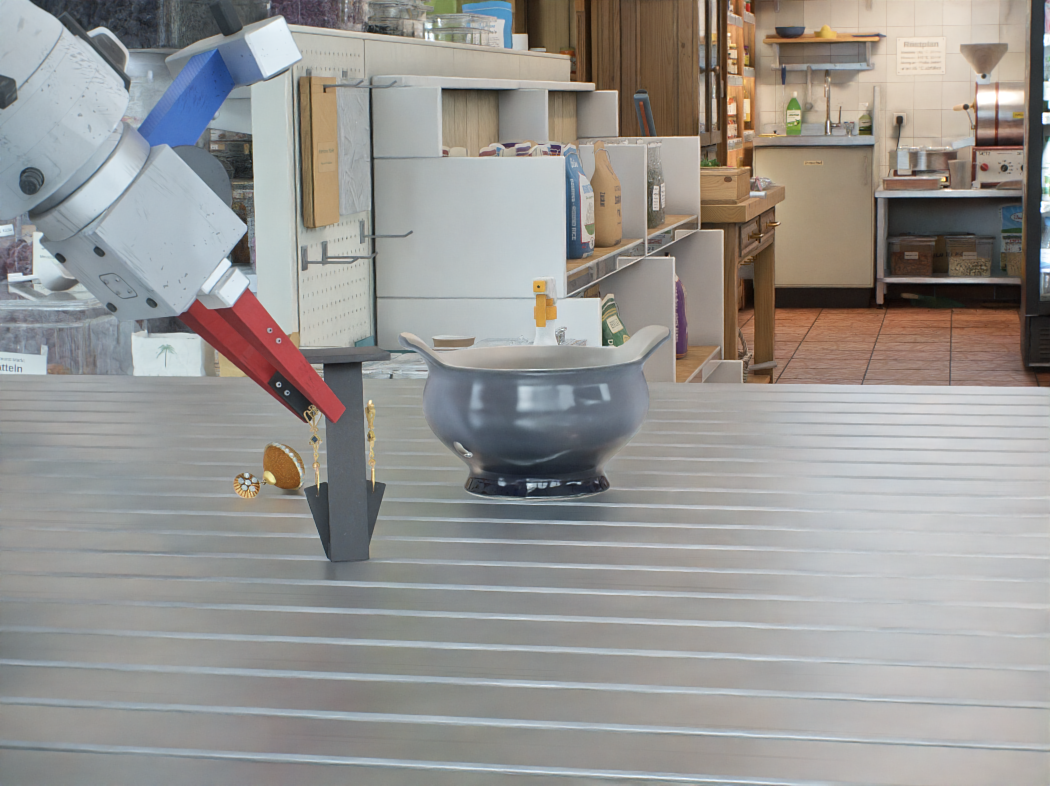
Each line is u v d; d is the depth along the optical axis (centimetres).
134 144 103.9
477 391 128.3
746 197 589.4
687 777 77.0
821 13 1178.0
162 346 299.7
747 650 94.3
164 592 107.1
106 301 108.5
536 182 364.1
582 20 833.9
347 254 357.2
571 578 109.0
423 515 126.3
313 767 78.4
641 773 77.4
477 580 108.9
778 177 1129.1
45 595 106.8
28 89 99.1
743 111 1126.6
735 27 1116.5
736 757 78.9
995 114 1120.5
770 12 1183.3
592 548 116.3
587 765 78.2
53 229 103.6
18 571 112.6
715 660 92.7
